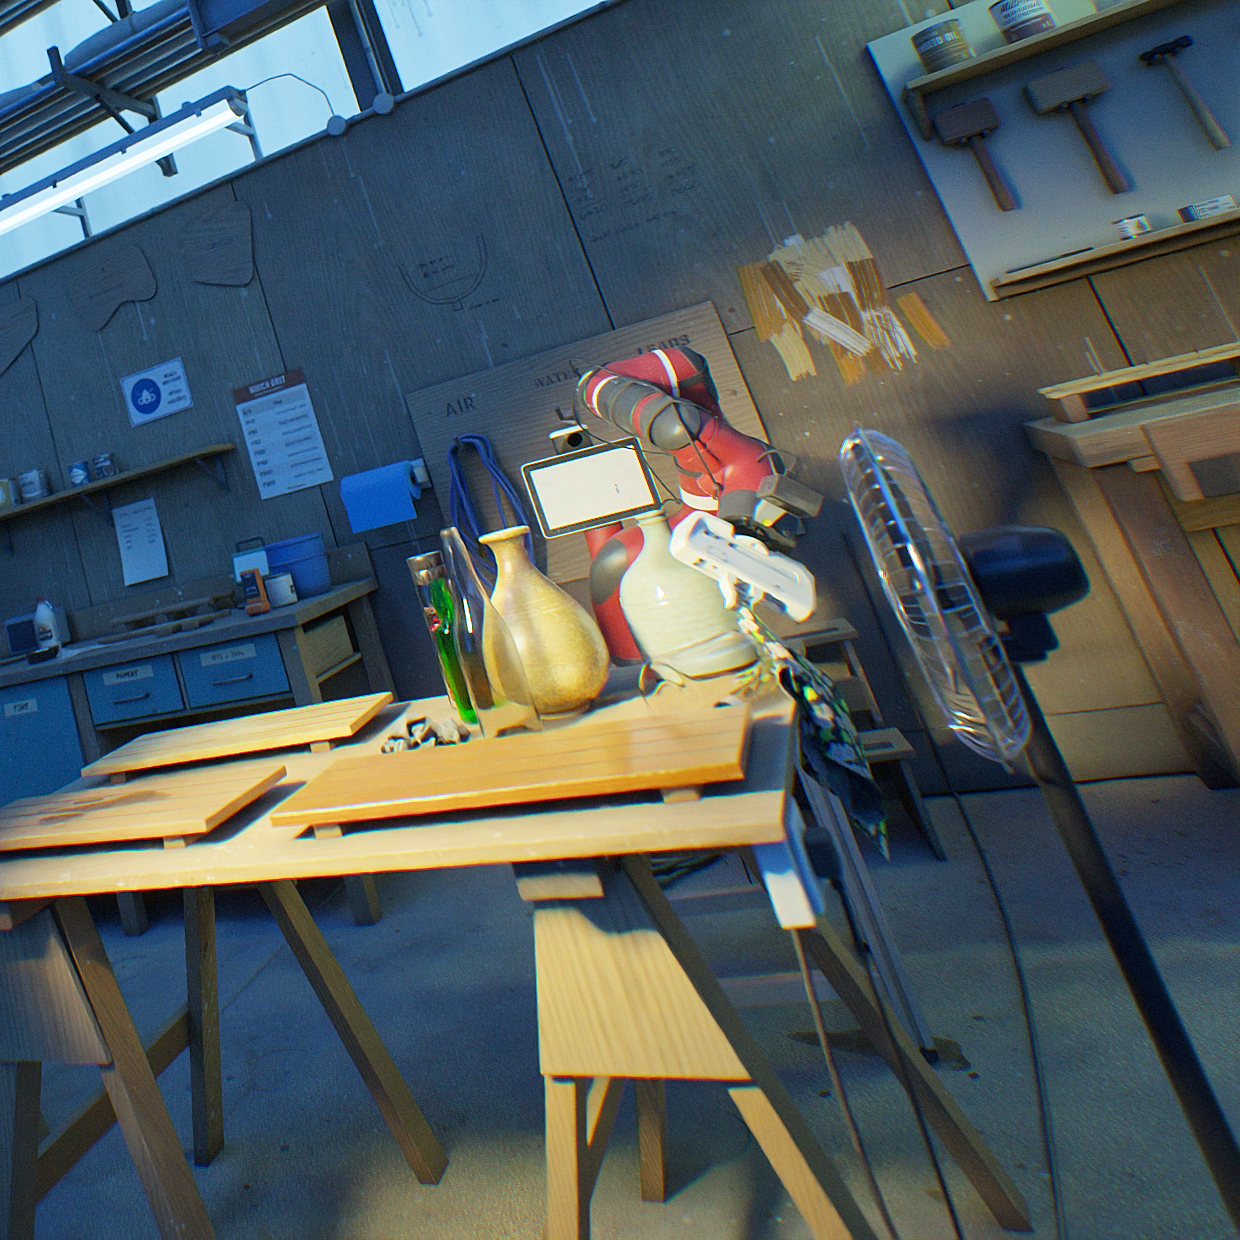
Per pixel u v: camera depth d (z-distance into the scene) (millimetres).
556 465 2340
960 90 2932
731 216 3226
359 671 3684
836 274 3068
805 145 3137
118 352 4393
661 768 1146
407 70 4062
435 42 4010
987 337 2872
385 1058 1923
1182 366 2368
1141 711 2648
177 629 3529
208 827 1434
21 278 4705
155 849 1496
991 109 2835
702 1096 1874
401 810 1279
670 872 2797
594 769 1203
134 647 3446
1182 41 2653
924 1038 1806
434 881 3202
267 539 3962
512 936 2697
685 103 3321
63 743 3597
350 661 3558
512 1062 2135
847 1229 1054
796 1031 1990
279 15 3943
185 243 4249
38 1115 1647
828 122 3111
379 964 2738
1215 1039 1681
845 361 3039
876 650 2946
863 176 3054
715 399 2054
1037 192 2824
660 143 3350
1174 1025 1157
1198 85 2672
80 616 4361
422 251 3735
